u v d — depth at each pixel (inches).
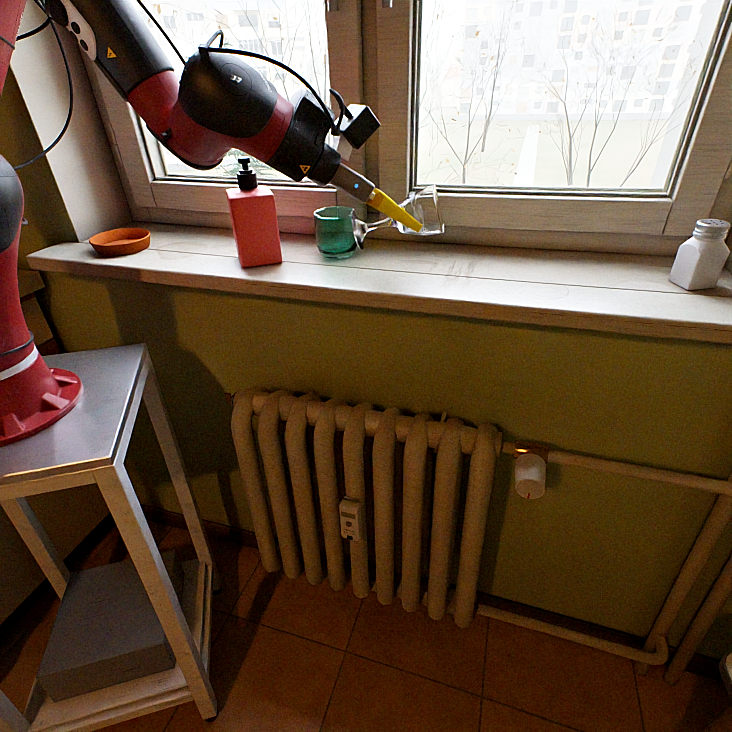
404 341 36.64
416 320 35.37
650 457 35.48
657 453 35.13
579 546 42.25
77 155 40.27
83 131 40.54
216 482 54.01
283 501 40.86
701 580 40.07
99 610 41.64
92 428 28.43
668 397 32.66
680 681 44.82
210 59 22.31
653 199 31.99
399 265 34.64
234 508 55.64
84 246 40.37
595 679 44.98
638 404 33.57
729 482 29.91
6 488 25.89
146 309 43.17
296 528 53.99
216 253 38.09
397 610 50.75
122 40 25.19
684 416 33.03
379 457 34.26
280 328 39.67
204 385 46.16
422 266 34.31
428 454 37.88
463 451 33.71
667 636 44.70
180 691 40.31
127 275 36.52
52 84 37.65
